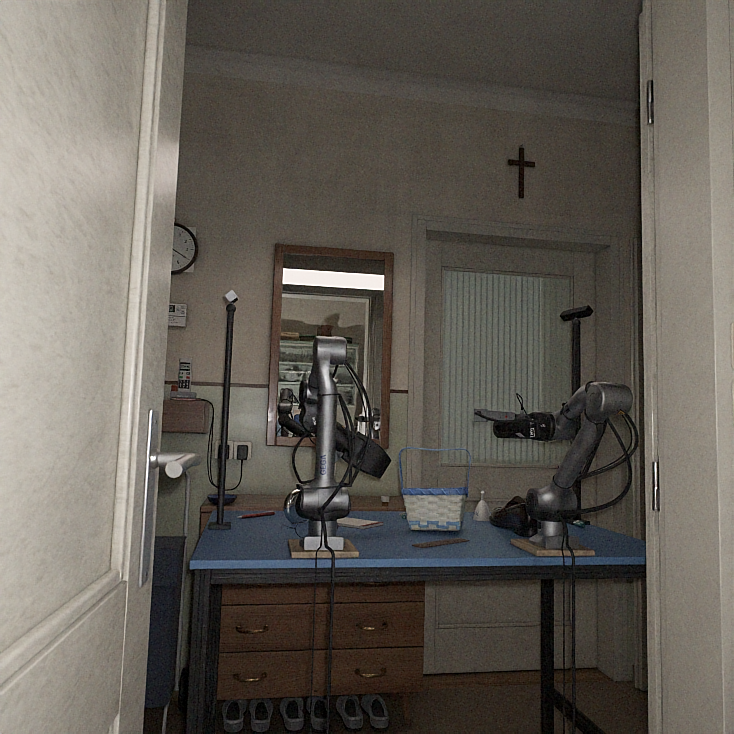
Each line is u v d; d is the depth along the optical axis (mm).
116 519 677
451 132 2862
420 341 2742
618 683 2734
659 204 1183
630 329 2926
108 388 646
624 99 2997
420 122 2840
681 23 1129
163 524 2495
